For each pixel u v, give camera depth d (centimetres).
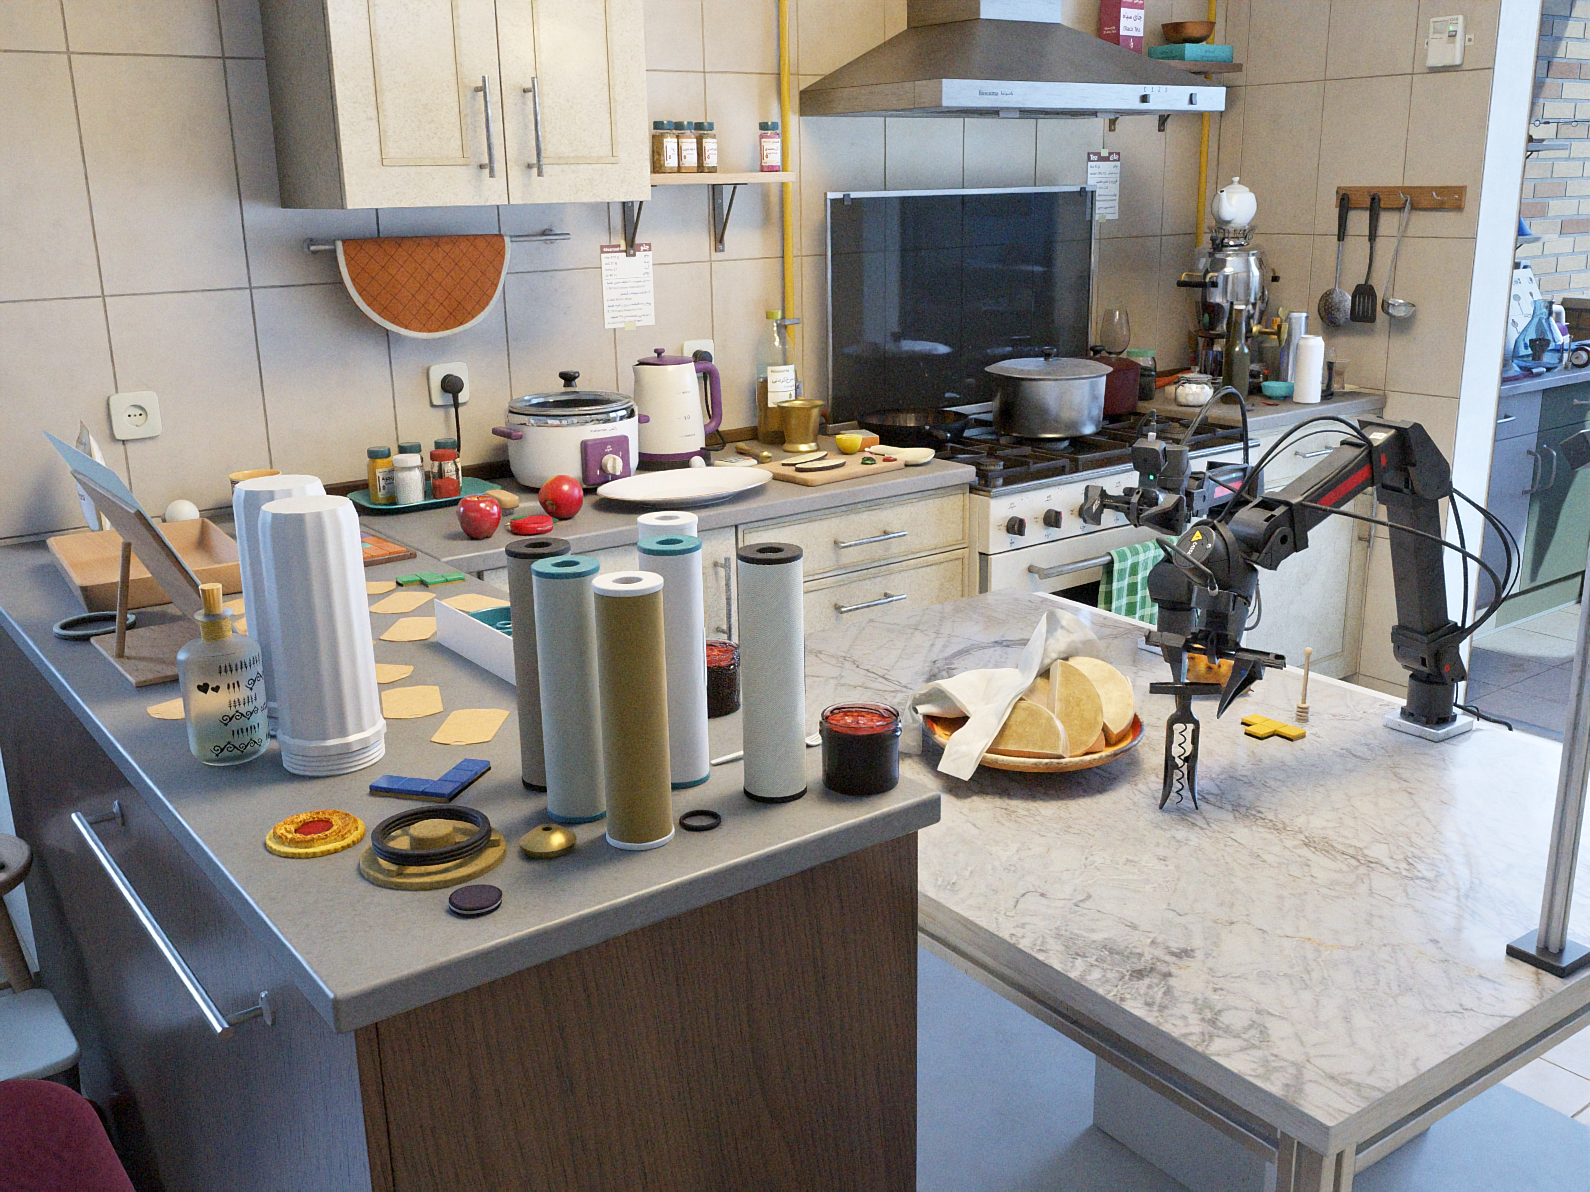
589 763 140.1
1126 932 155.3
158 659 190.3
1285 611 391.5
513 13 257.6
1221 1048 134.5
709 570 276.8
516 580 143.3
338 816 141.2
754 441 343.7
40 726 220.5
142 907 155.0
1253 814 183.1
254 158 268.6
